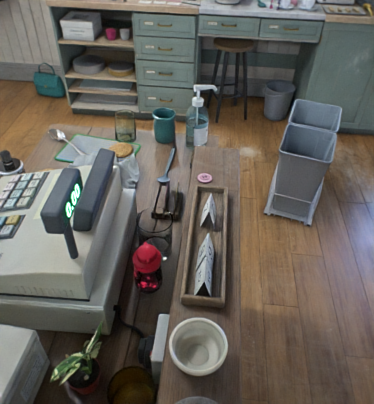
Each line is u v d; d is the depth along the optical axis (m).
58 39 2.778
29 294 0.684
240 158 2.799
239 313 0.629
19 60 3.551
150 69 2.833
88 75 2.952
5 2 3.213
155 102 3.012
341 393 1.570
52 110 3.256
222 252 0.699
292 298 1.908
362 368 1.651
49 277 0.643
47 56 3.499
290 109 3.379
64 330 0.740
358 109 2.883
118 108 3.107
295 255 2.118
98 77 2.933
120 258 0.795
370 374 1.632
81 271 0.637
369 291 1.951
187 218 0.793
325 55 2.643
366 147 2.953
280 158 2.056
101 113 3.198
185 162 1.183
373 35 2.526
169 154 1.213
